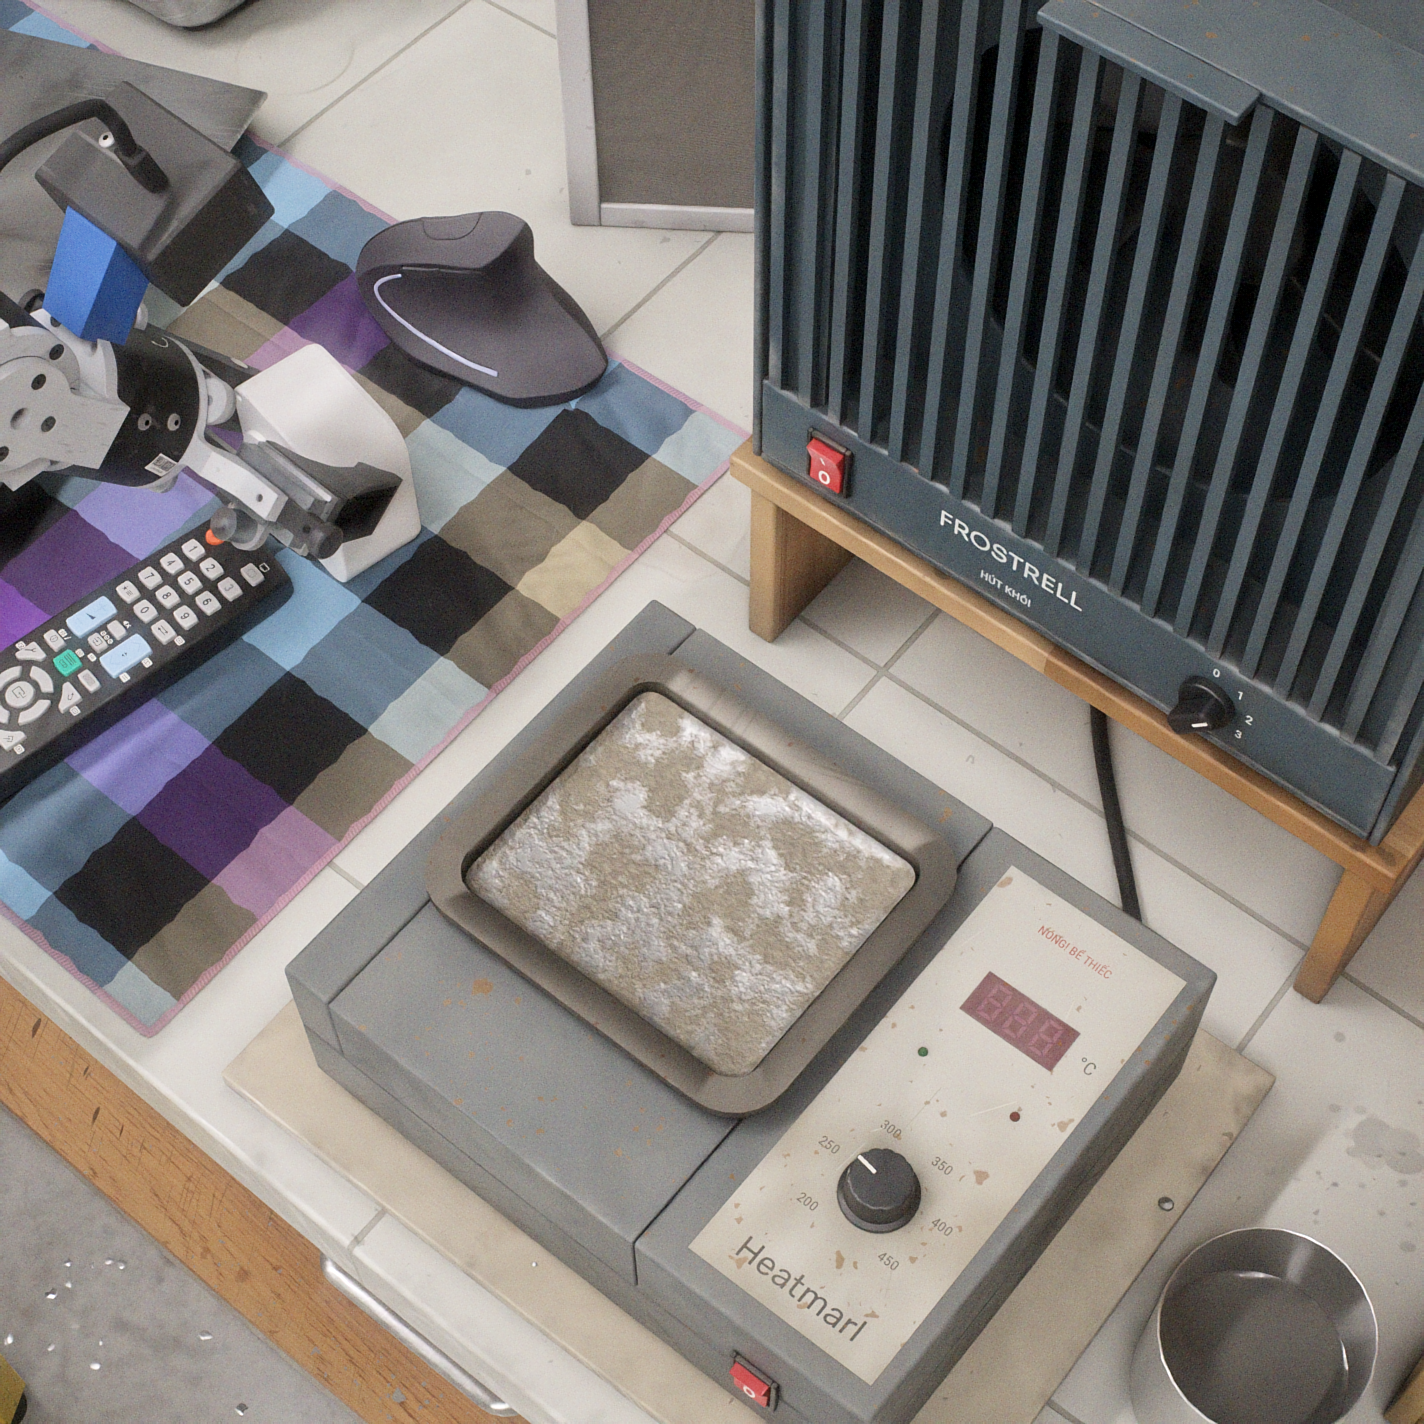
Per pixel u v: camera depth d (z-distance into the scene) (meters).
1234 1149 0.829
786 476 0.854
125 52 1.145
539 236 1.071
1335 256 0.594
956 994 0.762
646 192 1.056
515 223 0.970
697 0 0.960
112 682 0.913
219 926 0.880
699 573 0.967
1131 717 0.802
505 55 1.138
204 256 0.777
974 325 0.713
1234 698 0.756
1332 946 0.825
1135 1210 0.808
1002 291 0.832
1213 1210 0.817
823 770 0.794
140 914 0.883
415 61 1.137
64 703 0.905
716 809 0.796
